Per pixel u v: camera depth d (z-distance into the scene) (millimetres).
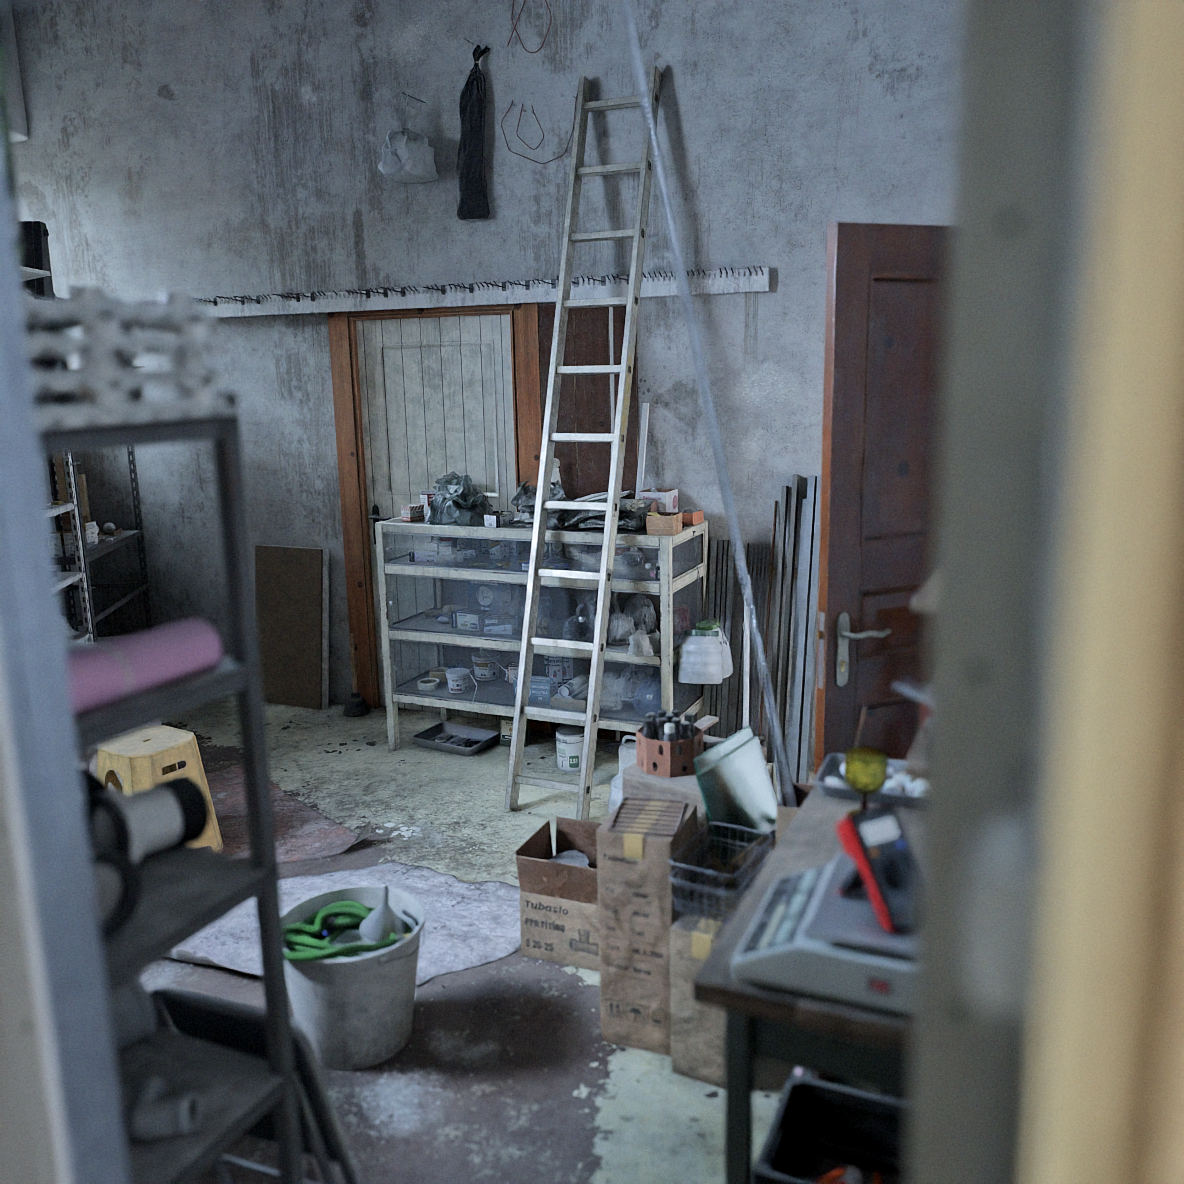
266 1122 2056
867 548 2944
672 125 4442
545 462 4389
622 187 4581
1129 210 376
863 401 2850
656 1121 2554
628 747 4536
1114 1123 441
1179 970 407
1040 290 624
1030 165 614
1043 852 582
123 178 5689
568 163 4659
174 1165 1646
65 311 1356
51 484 5919
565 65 4580
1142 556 396
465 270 4965
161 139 5536
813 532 4465
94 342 1370
